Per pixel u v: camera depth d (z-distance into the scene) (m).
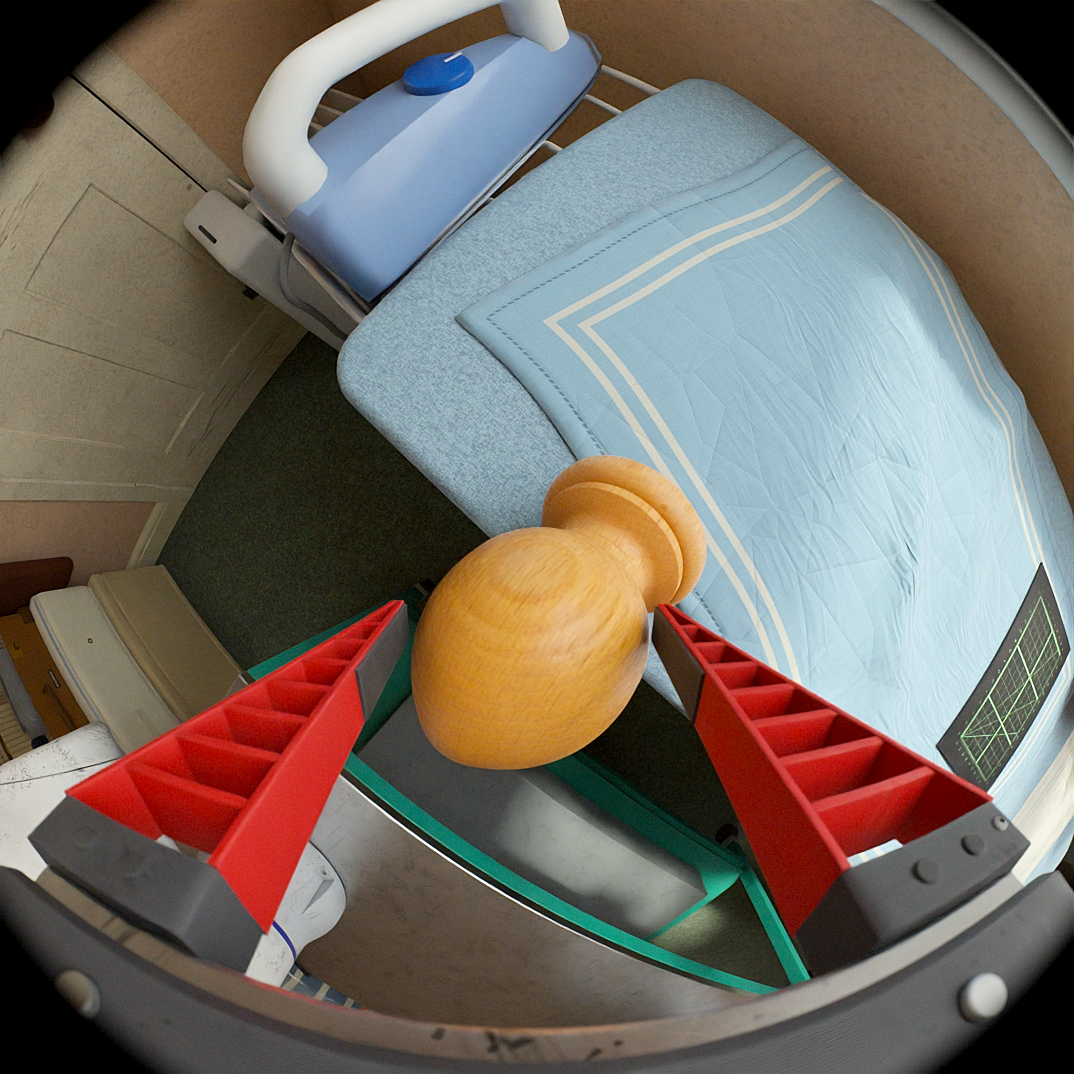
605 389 0.221
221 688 0.946
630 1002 0.393
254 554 1.115
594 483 0.172
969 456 0.214
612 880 0.799
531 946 0.389
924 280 0.206
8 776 0.129
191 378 0.820
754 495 0.222
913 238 0.201
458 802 0.798
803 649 0.225
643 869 0.796
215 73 0.305
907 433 0.211
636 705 1.101
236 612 1.126
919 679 0.221
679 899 0.799
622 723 1.105
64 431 0.556
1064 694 0.217
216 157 0.446
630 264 0.216
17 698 0.450
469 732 0.115
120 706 0.638
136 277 0.505
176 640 0.920
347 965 0.404
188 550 1.123
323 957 0.405
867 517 0.219
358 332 0.225
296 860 0.056
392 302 0.223
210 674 0.947
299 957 0.408
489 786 0.794
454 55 0.150
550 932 0.387
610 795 0.891
